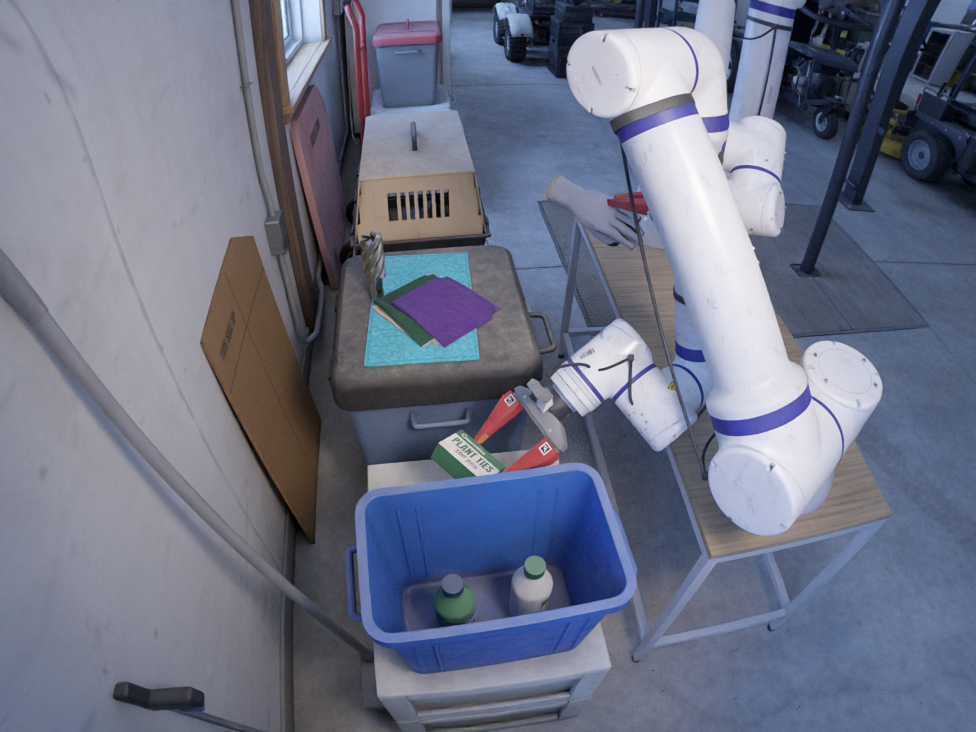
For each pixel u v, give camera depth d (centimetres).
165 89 82.8
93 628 53.5
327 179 241.5
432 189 153.5
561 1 451.9
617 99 66.3
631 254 156.6
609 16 774.7
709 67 71.1
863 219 324.8
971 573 149.0
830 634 138.7
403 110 292.4
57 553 49.7
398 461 137.8
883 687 125.4
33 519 46.6
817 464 74.6
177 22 84.3
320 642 137.3
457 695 92.3
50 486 50.3
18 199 47.0
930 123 374.0
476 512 91.8
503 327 126.3
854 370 85.1
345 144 351.6
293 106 176.6
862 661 131.5
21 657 42.5
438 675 91.5
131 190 73.6
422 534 92.9
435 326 123.1
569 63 69.9
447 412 126.8
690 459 107.1
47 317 47.8
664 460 185.0
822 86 411.7
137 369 76.0
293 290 193.7
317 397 199.5
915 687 124.7
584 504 92.4
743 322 71.5
